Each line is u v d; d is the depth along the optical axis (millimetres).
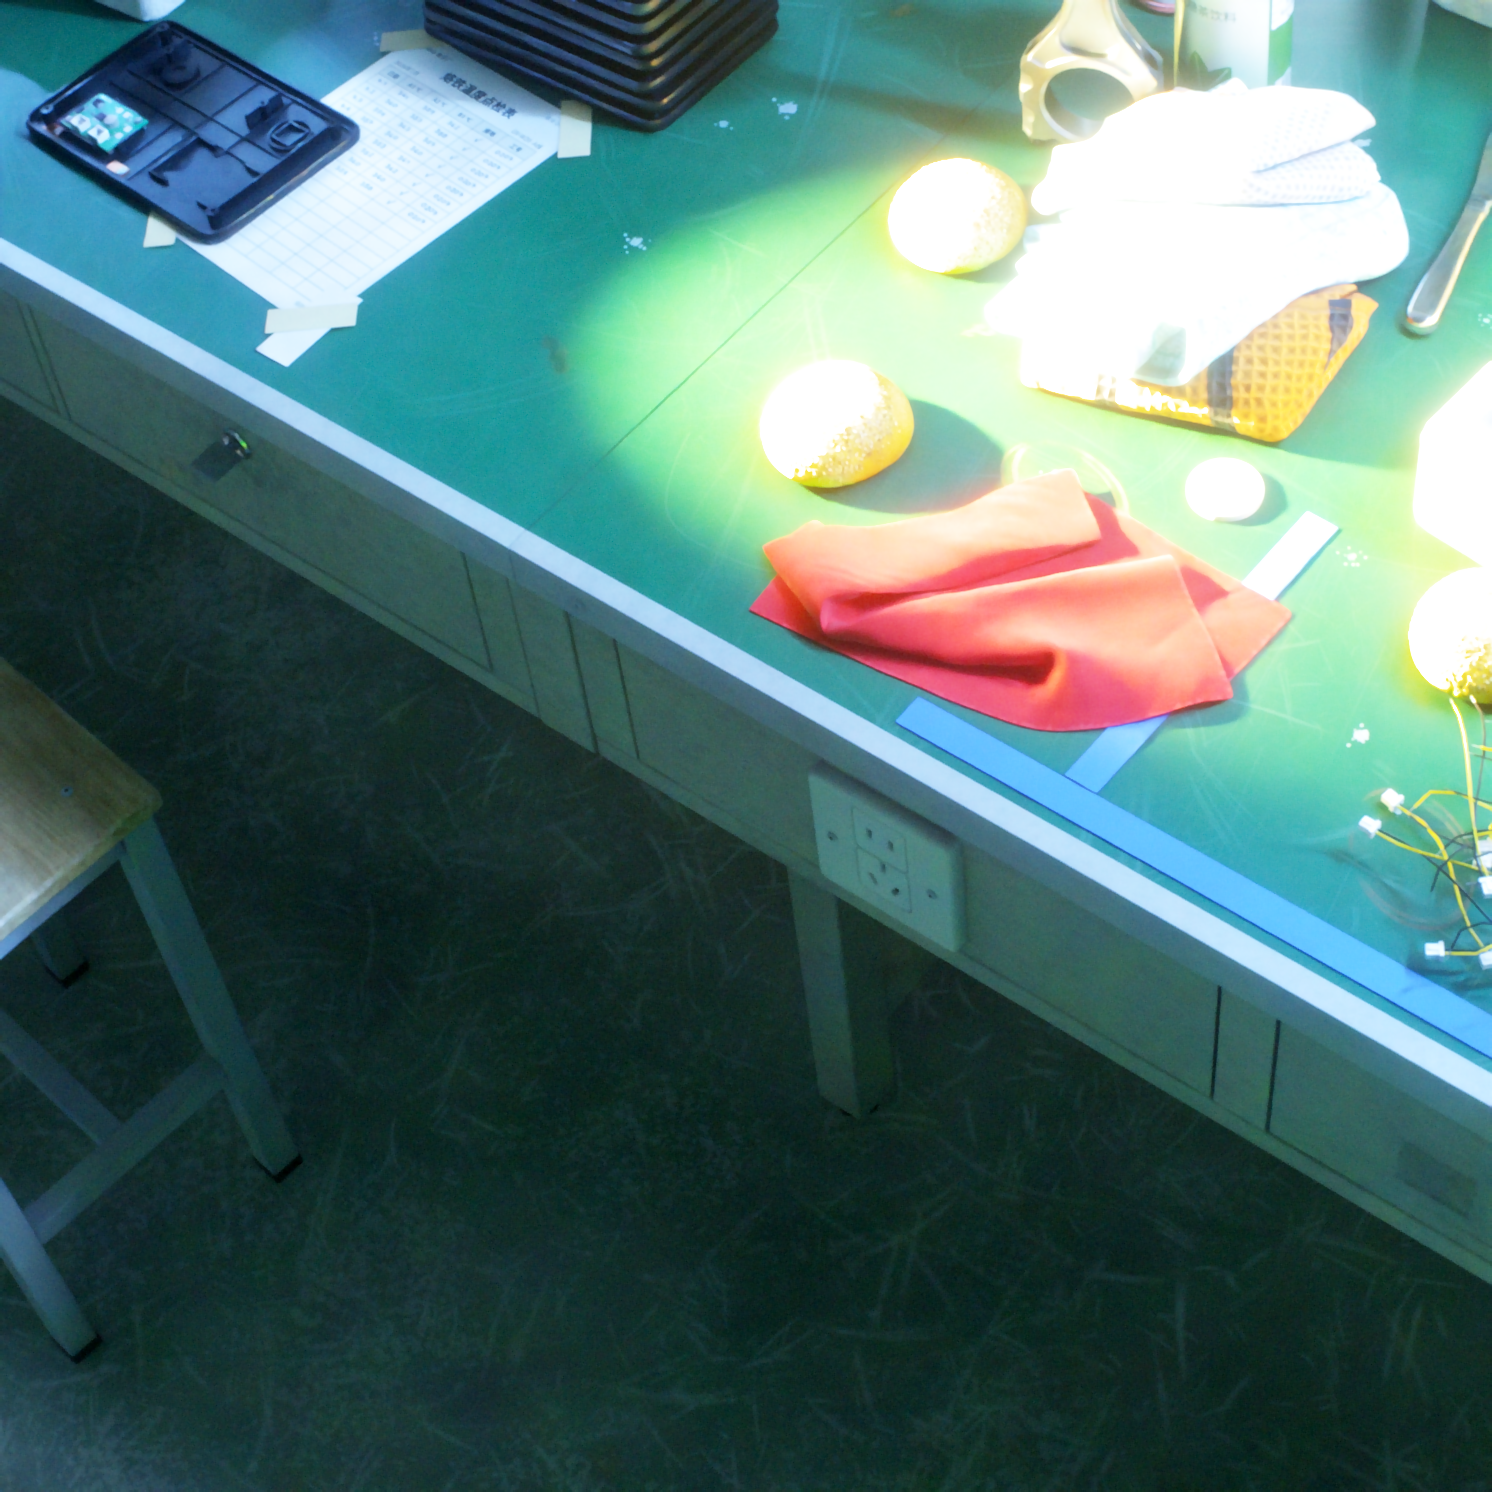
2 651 2455
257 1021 2199
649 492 1464
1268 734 1335
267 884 2277
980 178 1533
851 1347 1988
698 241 1574
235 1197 2106
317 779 2336
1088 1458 1919
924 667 1377
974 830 1336
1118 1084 2095
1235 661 1361
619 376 1516
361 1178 2107
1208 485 1425
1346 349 1458
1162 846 1302
